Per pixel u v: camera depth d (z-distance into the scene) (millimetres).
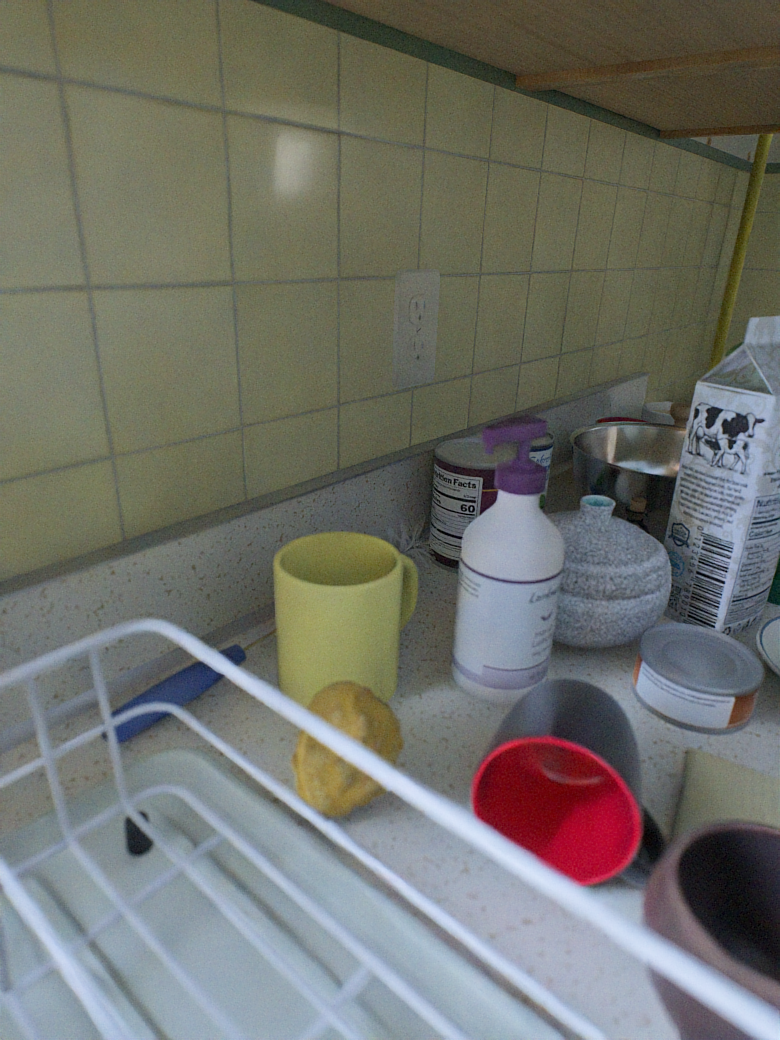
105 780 384
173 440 487
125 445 459
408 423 700
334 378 597
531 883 351
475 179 672
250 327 511
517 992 300
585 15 483
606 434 848
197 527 502
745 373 517
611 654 548
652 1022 290
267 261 506
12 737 430
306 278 540
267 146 479
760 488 513
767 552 546
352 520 642
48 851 324
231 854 354
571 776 407
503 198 718
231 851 356
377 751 370
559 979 306
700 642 507
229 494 542
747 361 514
